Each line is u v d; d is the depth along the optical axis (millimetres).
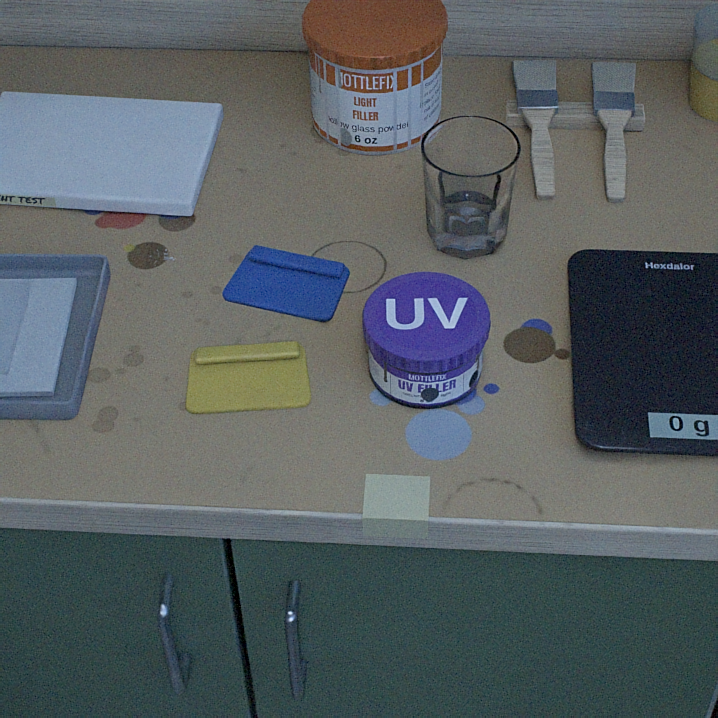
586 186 1243
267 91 1355
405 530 1000
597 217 1214
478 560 1056
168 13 1378
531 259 1178
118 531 1028
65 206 1229
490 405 1064
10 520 1028
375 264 1178
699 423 1023
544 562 1052
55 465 1033
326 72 1233
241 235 1208
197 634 1165
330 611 1124
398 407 1065
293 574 1088
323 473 1022
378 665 1180
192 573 1098
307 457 1032
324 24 1232
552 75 1308
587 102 1305
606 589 1072
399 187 1248
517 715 1225
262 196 1244
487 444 1037
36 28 1402
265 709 1251
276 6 1363
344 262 1180
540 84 1302
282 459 1032
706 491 1002
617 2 1332
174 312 1143
